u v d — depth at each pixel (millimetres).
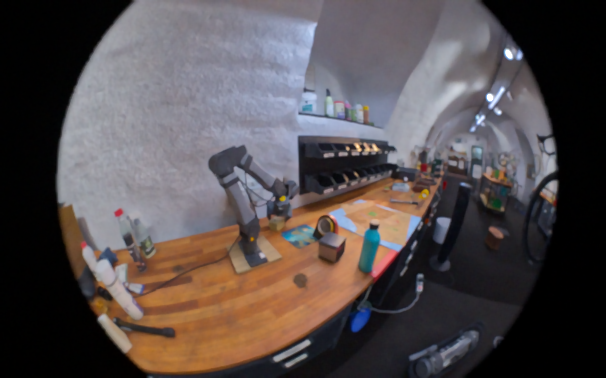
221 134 674
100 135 205
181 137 549
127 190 417
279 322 297
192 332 192
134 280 245
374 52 1246
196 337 182
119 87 198
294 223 863
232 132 708
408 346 485
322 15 749
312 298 386
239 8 318
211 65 458
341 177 1110
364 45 1176
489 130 3852
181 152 580
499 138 3213
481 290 562
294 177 1035
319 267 525
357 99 1810
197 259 499
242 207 505
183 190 659
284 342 235
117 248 363
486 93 1558
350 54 1344
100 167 248
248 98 666
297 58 658
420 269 1252
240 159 470
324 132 1107
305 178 1028
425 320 648
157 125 439
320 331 393
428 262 1314
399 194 1266
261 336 245
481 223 1661
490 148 5157
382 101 1566
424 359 257
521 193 1651
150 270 340
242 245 555
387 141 1753
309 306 356
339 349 623
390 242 624
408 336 573
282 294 399
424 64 1091
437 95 1864
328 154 909
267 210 756
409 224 750
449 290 821
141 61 216
